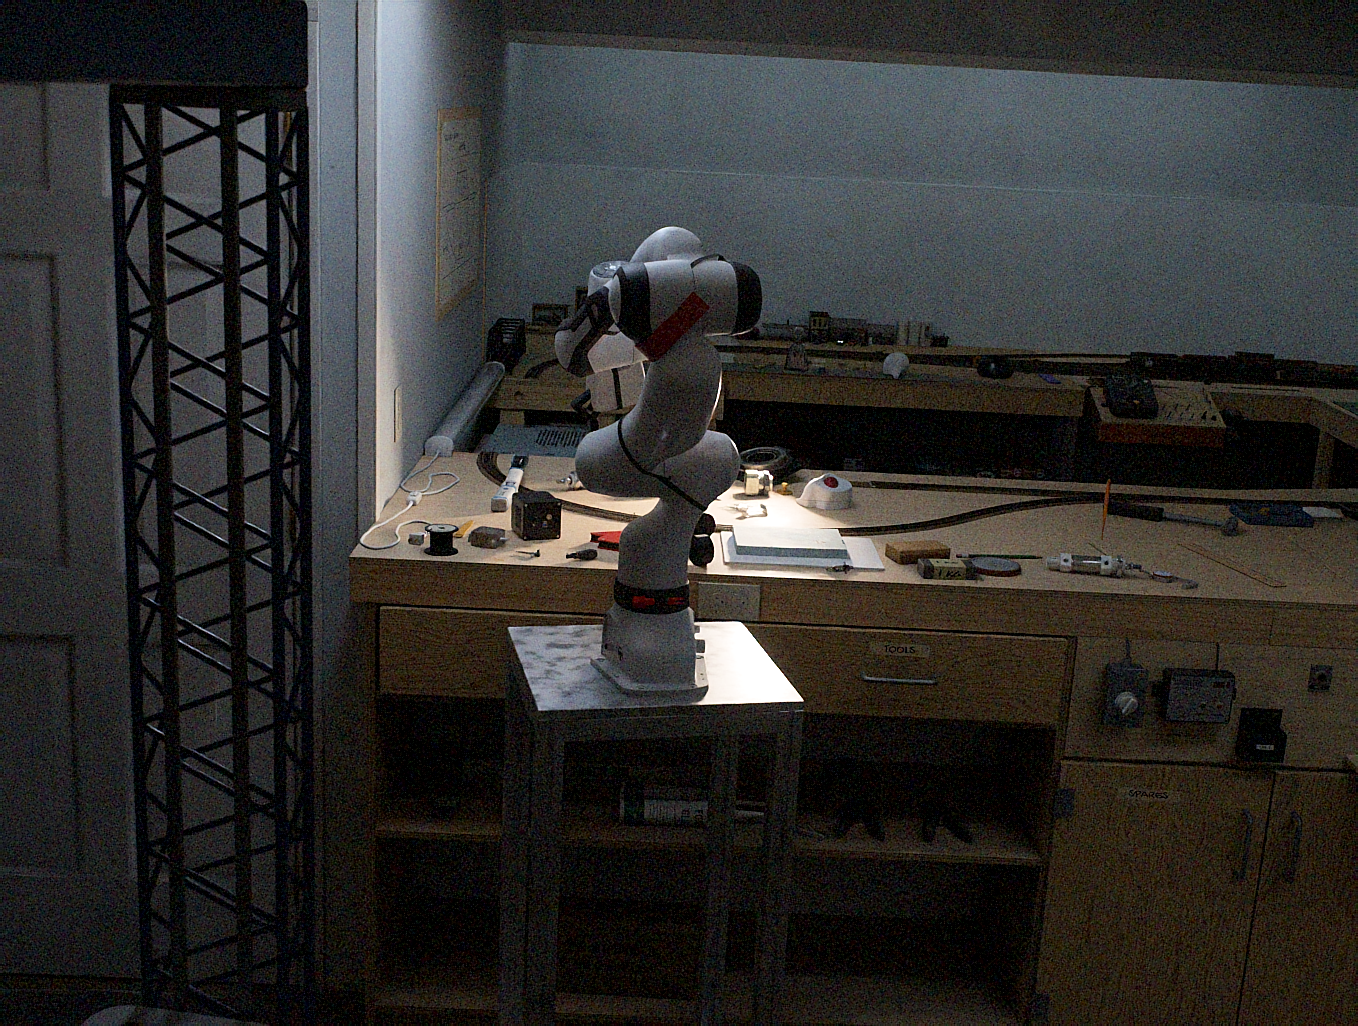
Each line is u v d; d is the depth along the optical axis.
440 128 3.842
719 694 2.546
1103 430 5.174
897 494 3.728
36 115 3.069
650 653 2.538
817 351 5.719
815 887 3.708
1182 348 6.076
